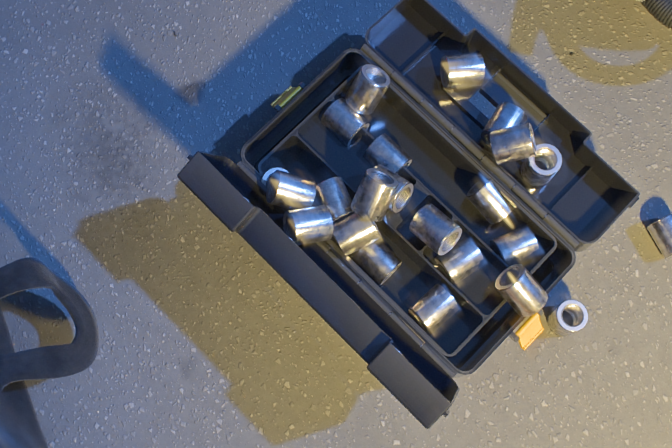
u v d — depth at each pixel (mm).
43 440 1292
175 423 1318
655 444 1319
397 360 1084
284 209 1241
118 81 1444
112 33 1464
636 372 1344
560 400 1333
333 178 1224
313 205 1270
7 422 1237
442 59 1320
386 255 1248
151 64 1452
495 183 1262
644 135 1433
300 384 1333
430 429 1320
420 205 1278
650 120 1440
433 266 1232
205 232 1387
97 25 1467
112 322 1352
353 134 1273
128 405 1323
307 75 1451
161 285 1366
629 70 1460
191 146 1420
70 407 1321
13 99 1435
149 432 1314
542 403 1331
